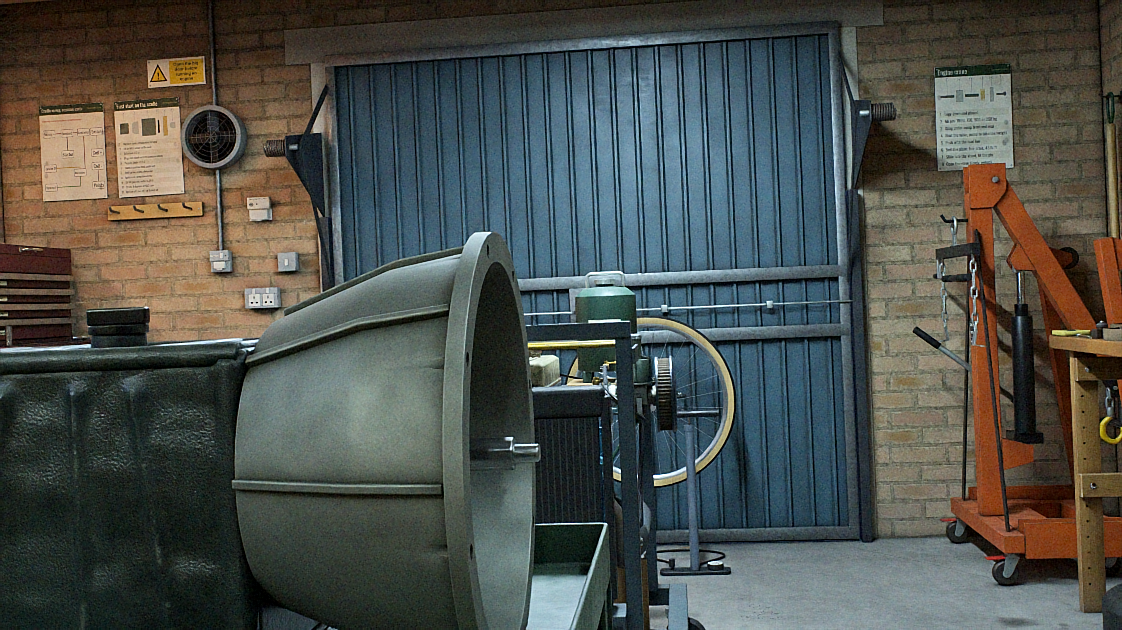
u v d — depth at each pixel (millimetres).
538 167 4709
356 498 636
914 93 4560
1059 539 3740
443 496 621
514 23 4727
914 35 4558
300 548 662
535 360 2464
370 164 4784
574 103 4690
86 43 4927
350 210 4795
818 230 4591
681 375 4656
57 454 708
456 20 4752
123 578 704
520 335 860
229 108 4862
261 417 674
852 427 4554
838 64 4544
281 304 4845
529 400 885
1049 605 3536
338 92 4795
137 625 704
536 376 2380
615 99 4663
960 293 4548
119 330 766
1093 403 3428
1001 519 4024
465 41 4749
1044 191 4512
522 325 863
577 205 4693
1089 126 4490
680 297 4653
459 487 608
